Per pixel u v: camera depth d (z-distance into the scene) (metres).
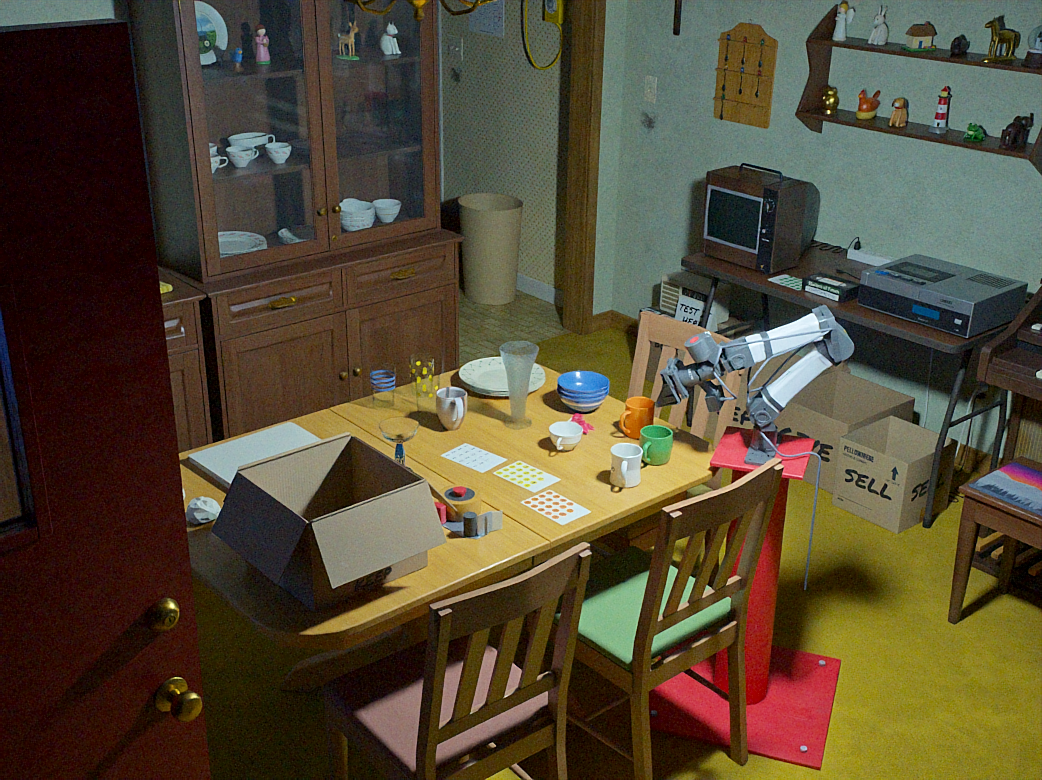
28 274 1.795
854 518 4.655
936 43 4.689
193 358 4.367
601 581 3.386
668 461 3.387
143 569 2.085
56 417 1.891
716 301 5.504
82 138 1.791
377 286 4.838
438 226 5.046
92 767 2.138
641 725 3.116
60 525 1.952
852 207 5.134
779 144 5.330
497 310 6.613
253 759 3.431
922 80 4.766
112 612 2.068
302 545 2.676
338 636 2.668
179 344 4.315
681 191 5.817
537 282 6.762
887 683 3.769
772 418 3.315
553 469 3.337
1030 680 3.802
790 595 4.183
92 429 1.939
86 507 1.974
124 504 2.020
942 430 4.455
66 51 1.741
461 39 6.742
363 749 2.888
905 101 4.724
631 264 6.192
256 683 3.727
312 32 4.418
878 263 4.951
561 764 2.958
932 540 4.522
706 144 5.632
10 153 1.728
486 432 3.537
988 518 3.840
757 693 3.634
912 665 3.852
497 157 6.772
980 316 4.255
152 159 4.500
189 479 3.267
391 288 4.881
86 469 1.953
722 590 3.194
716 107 5.524
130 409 1.975
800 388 3.289
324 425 3.567
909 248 4.984
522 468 3.338
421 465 3.350
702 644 3.211
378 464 2.940
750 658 3.574
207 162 4.320
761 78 5.272
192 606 2.181
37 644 1.989
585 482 3.273
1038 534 3.729
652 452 3.339
